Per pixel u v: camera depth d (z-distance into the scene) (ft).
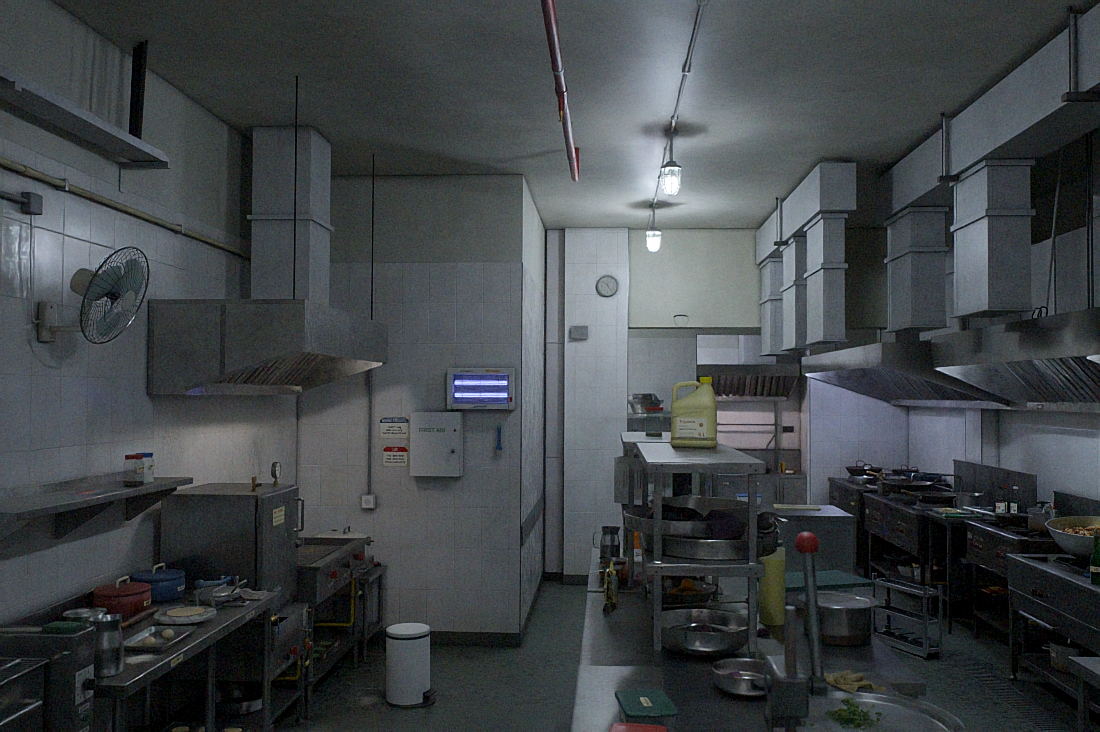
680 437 13.483
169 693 15.248
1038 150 15.456
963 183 17.137
